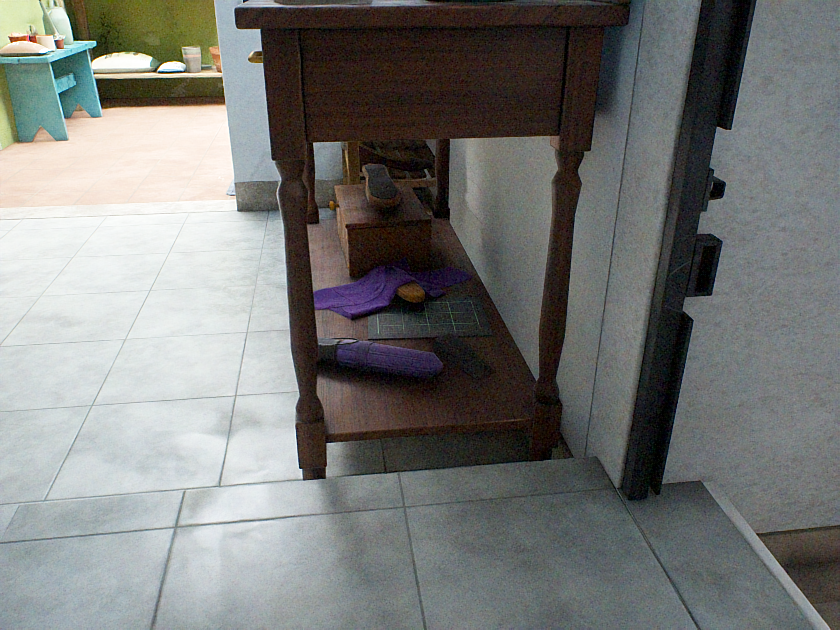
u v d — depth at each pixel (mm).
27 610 794
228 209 2703
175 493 972
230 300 1967
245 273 2142
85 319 1859
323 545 885
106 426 1424
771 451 992
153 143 3740
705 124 740
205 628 773
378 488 982
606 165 956
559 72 880
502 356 1286
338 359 1226
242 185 2646
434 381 1207
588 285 1047
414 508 946
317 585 827
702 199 777
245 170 2632
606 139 951
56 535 899
